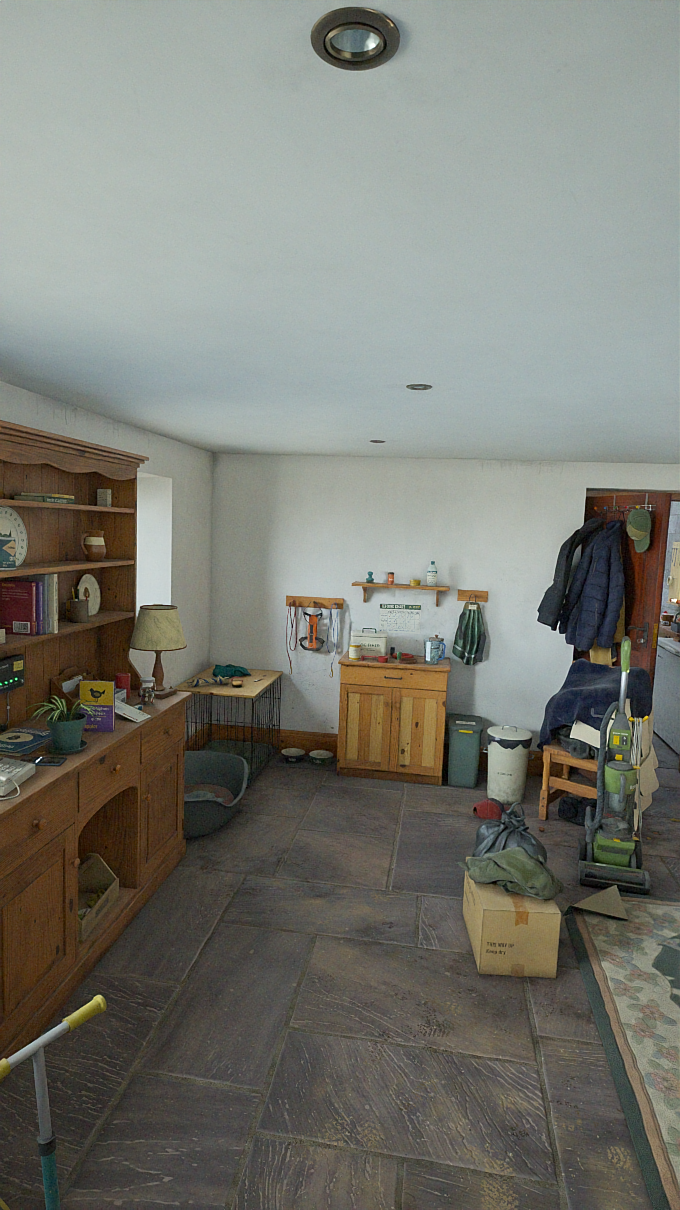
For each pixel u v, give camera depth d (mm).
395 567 5025
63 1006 2464
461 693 5048
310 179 1028
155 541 4472
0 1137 1937
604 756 3517
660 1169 1904
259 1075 2192
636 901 3308
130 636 3494
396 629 5070
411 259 1317
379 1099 2117
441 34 718
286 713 5275
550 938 2706
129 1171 1851
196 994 2554
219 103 851
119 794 3025
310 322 1749
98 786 2641
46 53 771
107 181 1059
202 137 927
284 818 4117
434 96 820
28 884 2234
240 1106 2072
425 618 5031
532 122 864
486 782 4845
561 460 4706
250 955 2797
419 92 814
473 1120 2053
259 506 5135
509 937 2712
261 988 2602
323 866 3556
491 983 2683
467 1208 1786
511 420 3134
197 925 2990
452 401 2733
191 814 3738
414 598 5028
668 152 919
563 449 4106
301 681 5229
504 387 2434
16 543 2753
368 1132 1999
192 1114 2038
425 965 2778
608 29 701
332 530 5068
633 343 1823
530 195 1051
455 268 1353
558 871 3600
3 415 2717
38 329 1916
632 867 3500
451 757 4725
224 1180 1836
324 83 804
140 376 2491
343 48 751
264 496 5121
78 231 1248
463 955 2854
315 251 1297
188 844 3738
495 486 4854
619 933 3034
